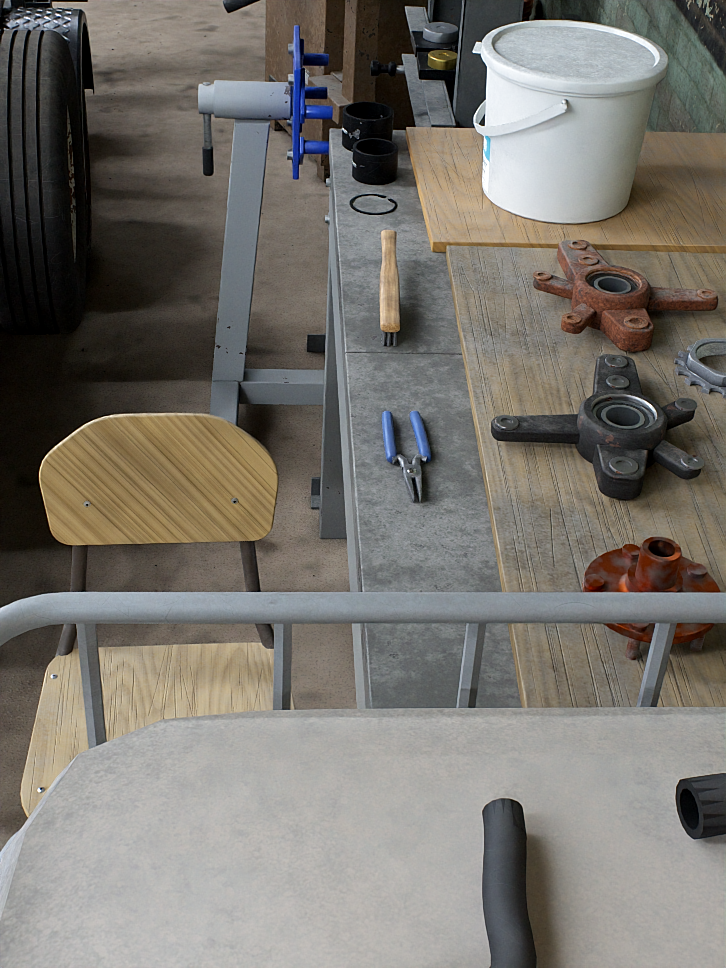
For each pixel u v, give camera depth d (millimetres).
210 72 5018
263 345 3481
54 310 2731
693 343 1825
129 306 3610
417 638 1366
